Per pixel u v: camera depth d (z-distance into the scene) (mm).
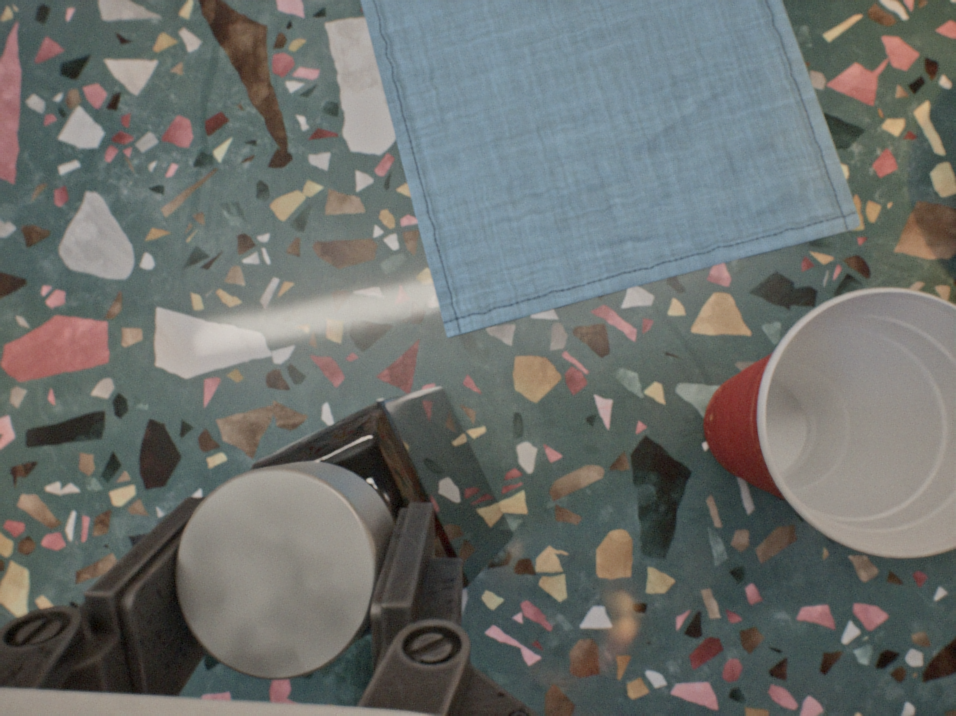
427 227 303
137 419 306
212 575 116
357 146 311
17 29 332
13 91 329
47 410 310
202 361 306
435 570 123
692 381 289
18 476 307
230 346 306
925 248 287
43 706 62
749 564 279
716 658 276
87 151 322
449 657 93
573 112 304
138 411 306
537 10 311
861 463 237
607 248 296
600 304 295
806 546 278
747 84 299
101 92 325
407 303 302
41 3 333
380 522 125
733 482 283
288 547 115
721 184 295
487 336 297
